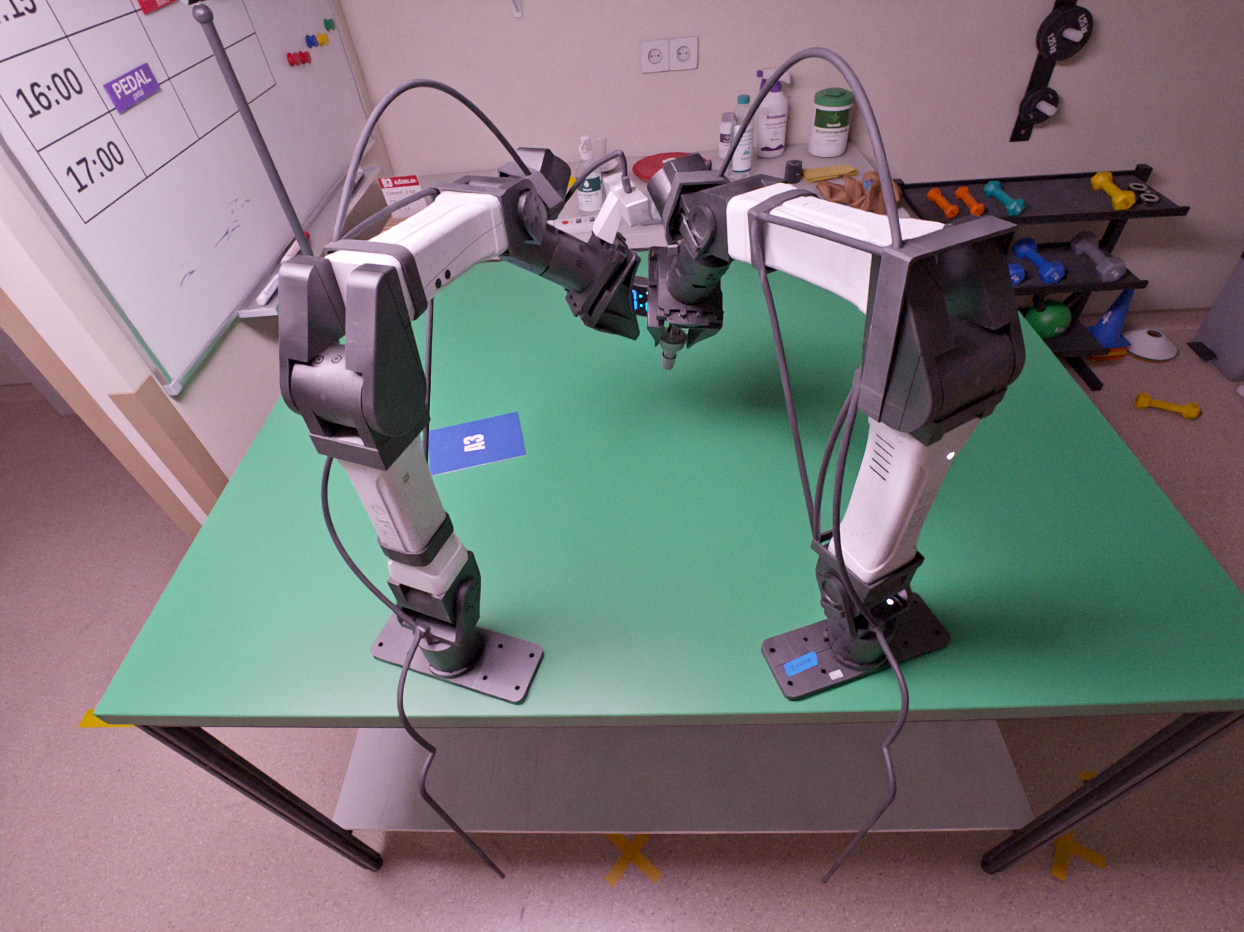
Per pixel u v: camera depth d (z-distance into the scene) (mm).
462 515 879
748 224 517
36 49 790
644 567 790
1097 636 671
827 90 1764
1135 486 809
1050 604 703
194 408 1079
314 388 457
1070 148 1938
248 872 1343
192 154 1082
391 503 528
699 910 1230
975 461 865
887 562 552
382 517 546
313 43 1487
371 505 539
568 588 778
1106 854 1226
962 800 1128
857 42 1751
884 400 436
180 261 1044
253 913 1287
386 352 442
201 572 846
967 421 447
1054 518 785
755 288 1232
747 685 670
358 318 430
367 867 1306
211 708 704
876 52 1767
